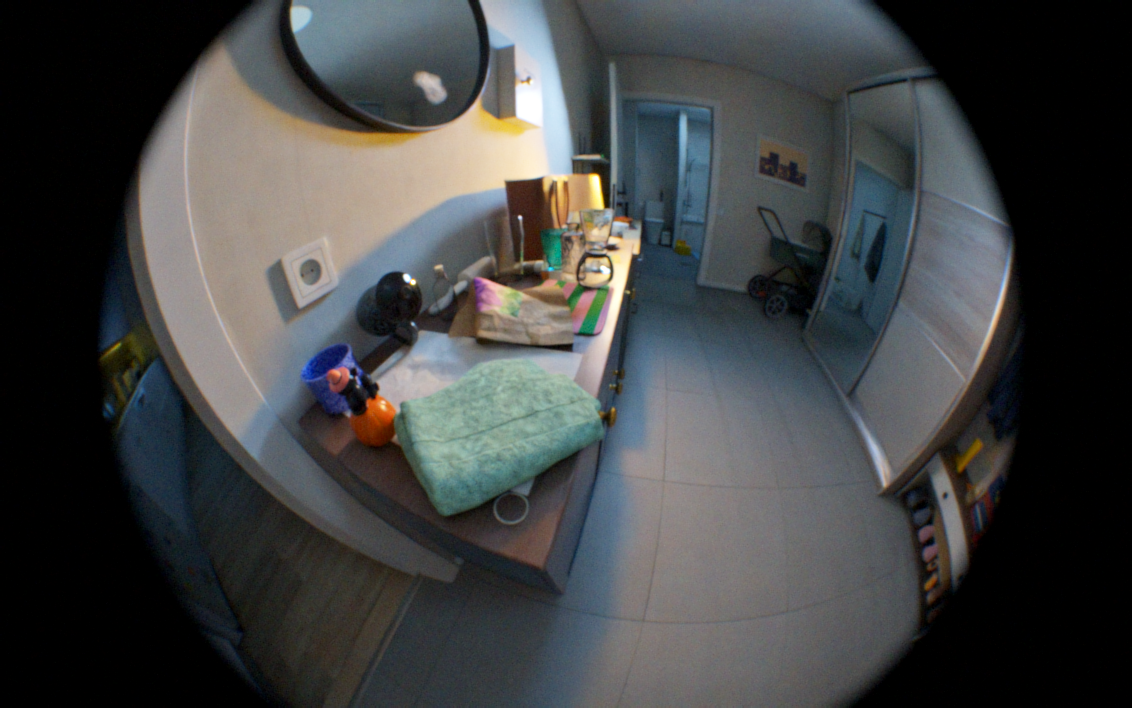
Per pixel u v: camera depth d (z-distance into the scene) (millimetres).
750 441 1108
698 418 1280
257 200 147
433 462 191
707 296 2570
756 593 509
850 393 1104
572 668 406
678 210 3842
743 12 458
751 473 959
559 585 374
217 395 126
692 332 1985
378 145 307
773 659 237
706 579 622
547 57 749
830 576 410
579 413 252
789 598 430
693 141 3591
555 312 447
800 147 1523
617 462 1111
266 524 569
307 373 256
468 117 495
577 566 737
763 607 448
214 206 86
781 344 1800
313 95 145
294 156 174
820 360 1480
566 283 582
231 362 150
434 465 189
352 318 360
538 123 733
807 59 588
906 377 593
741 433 1159
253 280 176
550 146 1027
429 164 441
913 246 482
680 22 849
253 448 172
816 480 819
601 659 430
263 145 118
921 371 476
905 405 570
